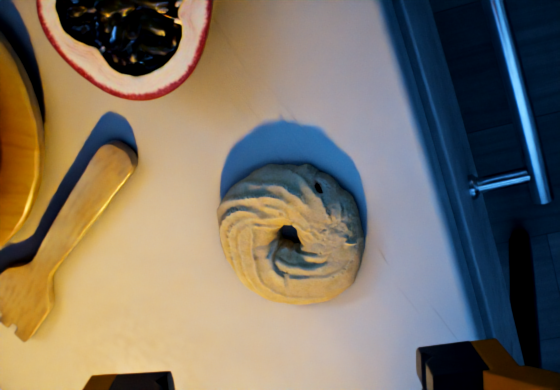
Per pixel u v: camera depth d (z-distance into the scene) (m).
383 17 0.262
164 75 0.259
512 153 1.068
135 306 0.334
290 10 0.268
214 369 0.335
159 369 0.344
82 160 0.313
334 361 0.318
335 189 0.282
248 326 0.322
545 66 1.011
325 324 0.312
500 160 1.076
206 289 0.321
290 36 0.272
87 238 0.327
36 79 0.305
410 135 0.274
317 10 0.266
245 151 0.293
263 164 0.293
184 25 0.254
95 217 0.314
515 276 0.972
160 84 0.260
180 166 0.302
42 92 0.306
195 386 0.342
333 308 0.308
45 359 0.361
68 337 0.351
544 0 0.980
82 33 0.253
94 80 0.257
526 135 0.333
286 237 0.302
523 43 1.008
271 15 0.270
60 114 0.308
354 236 0.284
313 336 0.316
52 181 0.321
